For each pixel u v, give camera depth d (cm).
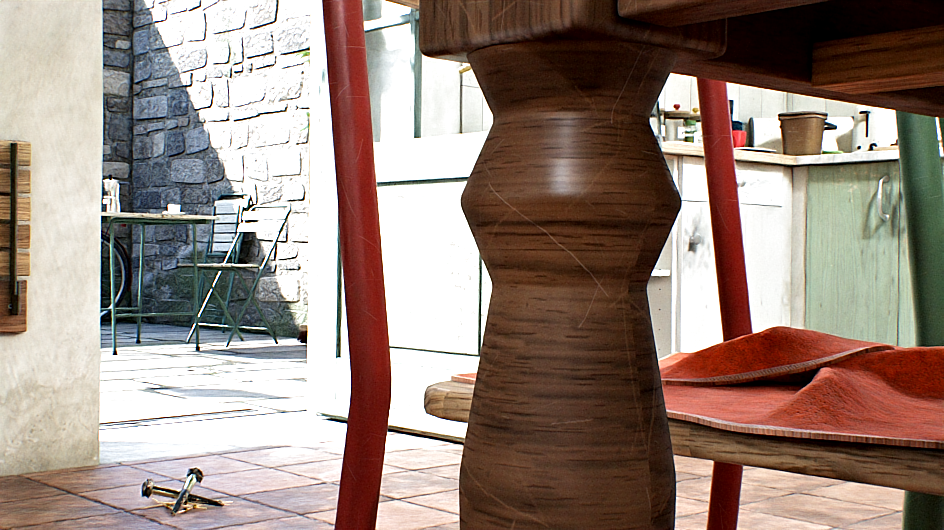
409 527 236.4
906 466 45.1
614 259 35.9
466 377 67.0
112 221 622.2
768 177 419.9
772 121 461.7
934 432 47.3
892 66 44.1
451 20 37.2
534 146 35.8
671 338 389.3
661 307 392.3
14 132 287.9
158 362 581.9
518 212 35.5
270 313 781.5
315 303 407.4
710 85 91.0
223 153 826.5
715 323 401.1
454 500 262.7
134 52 918.4
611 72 35.6
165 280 883.2
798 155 432.7
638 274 36.8
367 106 65.1
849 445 46.9
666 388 62.0
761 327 418.4
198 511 249.2
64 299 296.4
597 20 33.9
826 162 416.8
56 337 295.3
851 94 49.8
